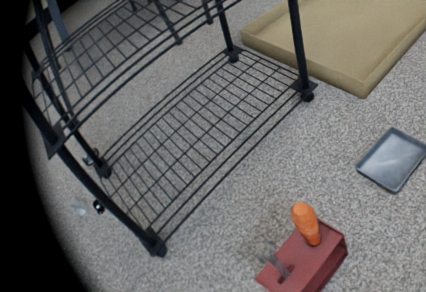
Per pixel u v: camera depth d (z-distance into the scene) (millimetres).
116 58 817
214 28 932
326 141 646
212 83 752
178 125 646
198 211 502
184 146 606
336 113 701
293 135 652
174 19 979
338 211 535
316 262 383
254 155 609
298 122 678
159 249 403
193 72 779
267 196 545
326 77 753
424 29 925
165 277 392
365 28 932
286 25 936
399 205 549
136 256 404
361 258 474
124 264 383
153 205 492
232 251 457
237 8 1020
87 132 589
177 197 485
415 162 614
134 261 395
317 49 855
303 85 696
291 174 584
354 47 865
